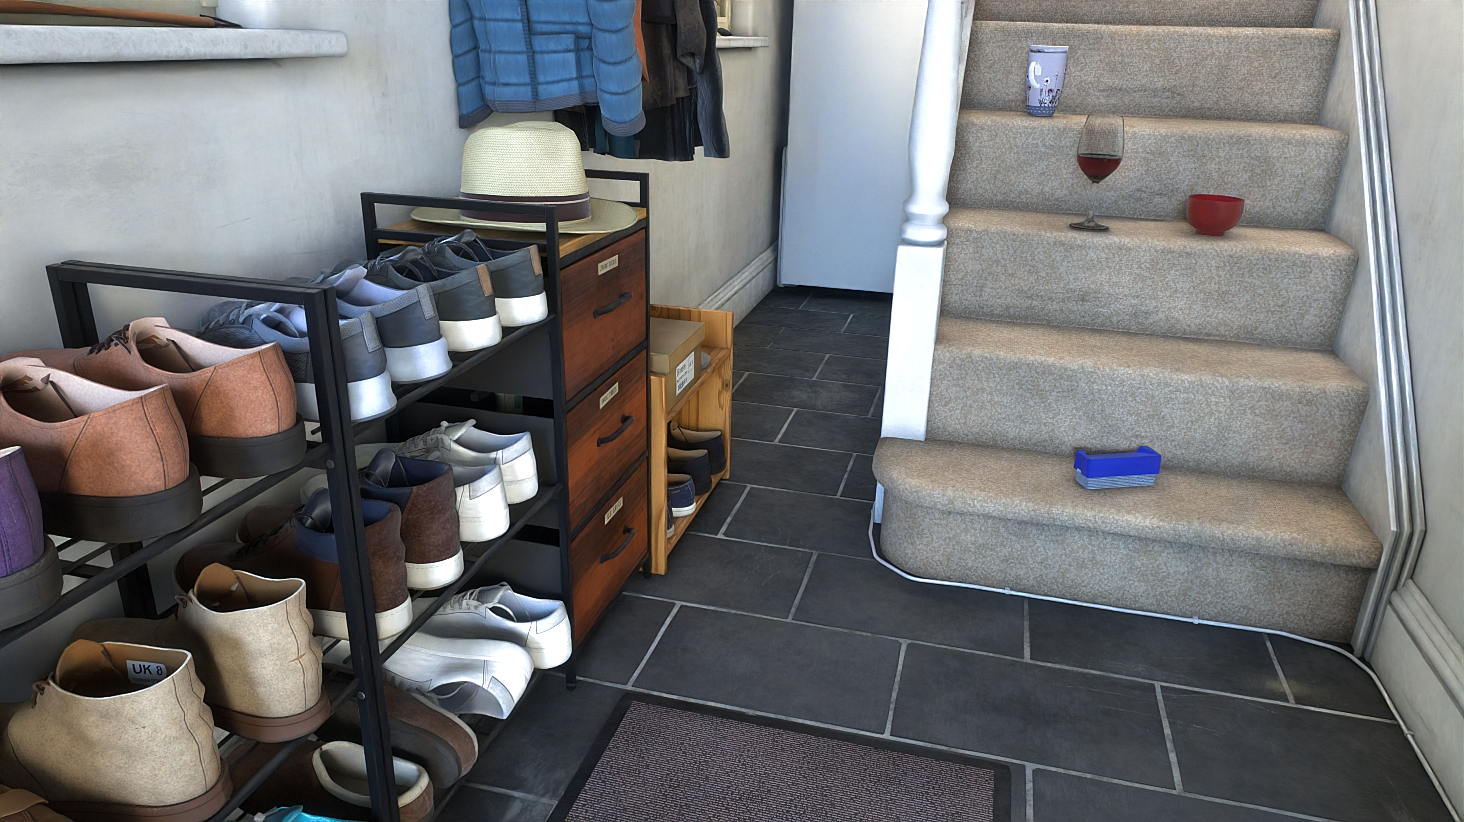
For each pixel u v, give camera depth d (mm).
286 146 1235
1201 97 2295
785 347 3286
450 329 1147
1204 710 1550
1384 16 2022
